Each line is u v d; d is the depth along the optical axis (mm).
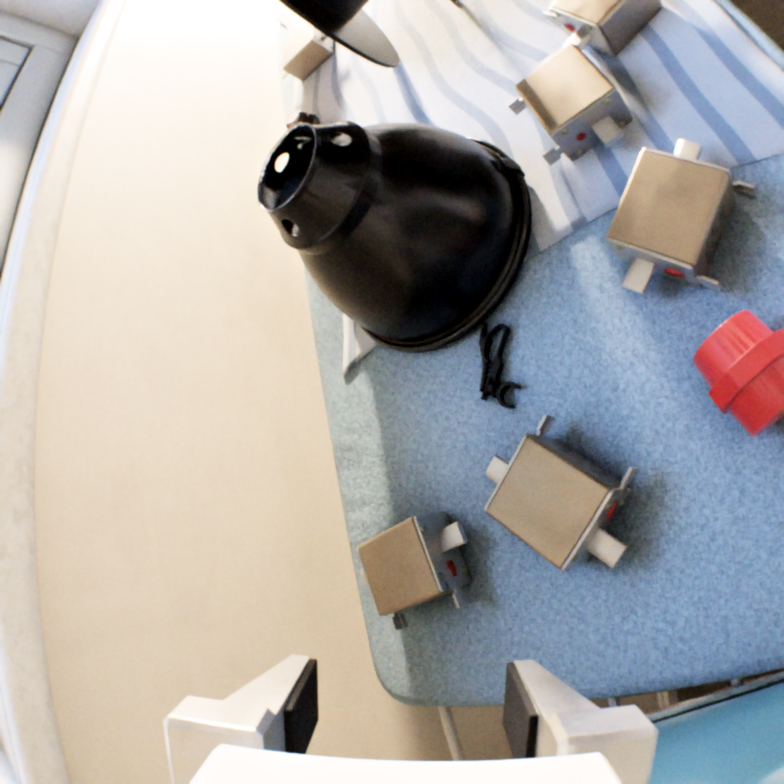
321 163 219
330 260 255
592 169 246
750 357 157
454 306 271
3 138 428
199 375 370
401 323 282
